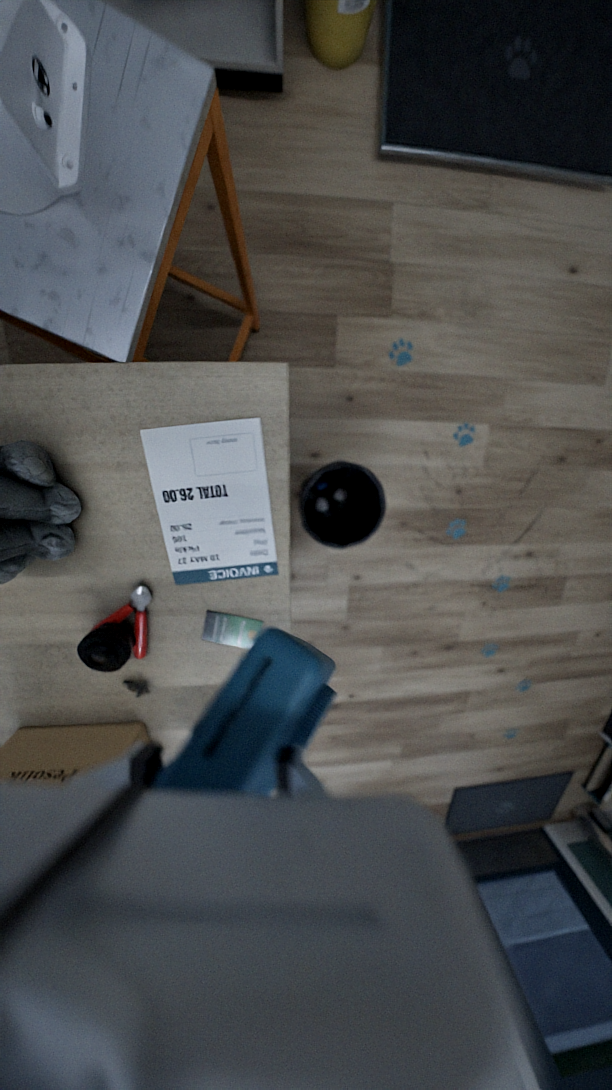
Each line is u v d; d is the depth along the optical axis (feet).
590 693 5.237
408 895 0.205
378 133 2.576
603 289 3.147
